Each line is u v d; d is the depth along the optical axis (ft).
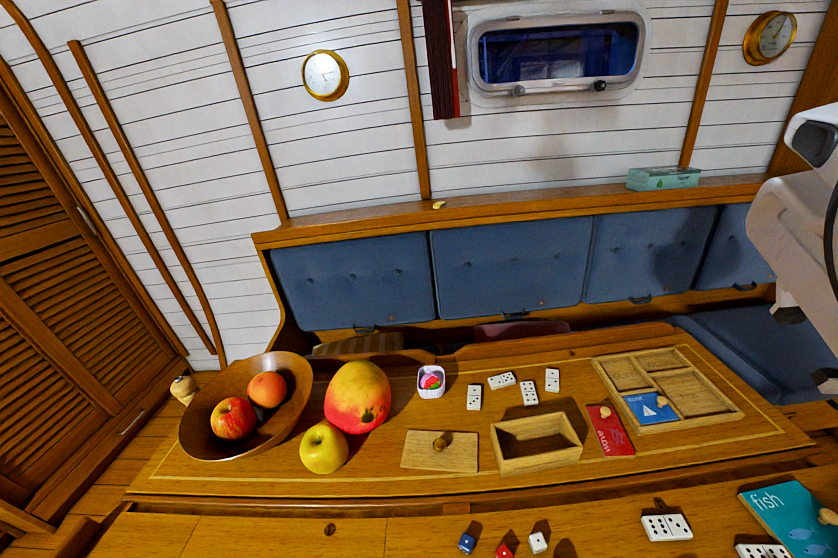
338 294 3.419
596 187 3.619
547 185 3.799
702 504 1.091
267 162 3.565
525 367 1.950
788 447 1.215
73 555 1.108
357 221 2.974
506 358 2.050
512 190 3.838
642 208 2.895
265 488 1.382
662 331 1.989
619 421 1.460
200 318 4.885
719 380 1.605
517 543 1.086
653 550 0.992
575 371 1.854
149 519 1.266
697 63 3.041
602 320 3.933
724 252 3.180
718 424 1.376
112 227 4.021
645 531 1.049
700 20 2.833
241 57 3.033
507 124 3.434
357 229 3.016
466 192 3.855
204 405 1.680
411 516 1.254
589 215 3.002
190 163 3.599
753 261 3.225
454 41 2.721
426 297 3.451
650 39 2.931
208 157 3.573
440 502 1.266
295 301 3.477
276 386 1.768
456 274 3.313
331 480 1.401
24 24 2.699
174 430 1.735
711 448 1.280
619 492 1.221
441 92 2.949
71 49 2.858
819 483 1.068
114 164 3.570
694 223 2.998
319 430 1.460
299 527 1.214
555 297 3.460
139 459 3.884
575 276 3.319
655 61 3.049
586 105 3.307
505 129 3.463
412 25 2.926
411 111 3.309
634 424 1.422
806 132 0.459
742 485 1.121
